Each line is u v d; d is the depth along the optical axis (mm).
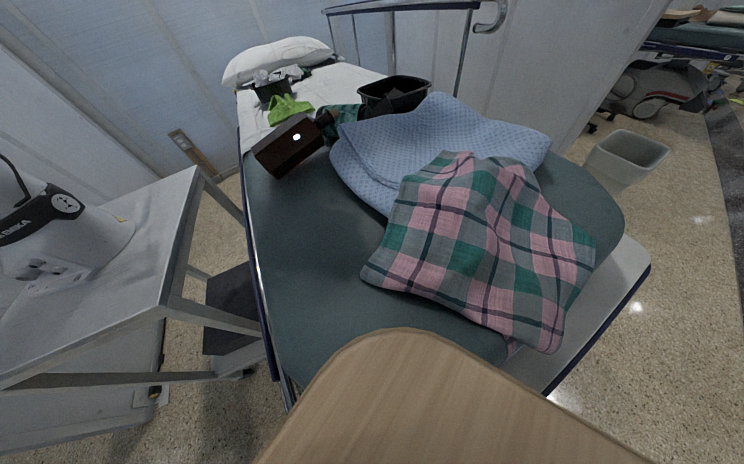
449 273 207
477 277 214
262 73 677
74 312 266
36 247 249
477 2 415
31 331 251
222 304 684
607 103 1917
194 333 928
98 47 902
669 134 1479
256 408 718
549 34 781
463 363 77
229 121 1503
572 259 234
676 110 1717
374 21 1508
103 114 1078
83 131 983
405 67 1741
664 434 517
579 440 57
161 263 308
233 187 1671
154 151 1355
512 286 217
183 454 634
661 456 489
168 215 388
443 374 75
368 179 325
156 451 642
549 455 56
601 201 283
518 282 216
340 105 425
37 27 755
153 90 1141
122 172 1146
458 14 1082
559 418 61
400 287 224
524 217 264
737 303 690
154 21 952
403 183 272
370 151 352
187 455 632
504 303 210
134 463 620
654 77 1461
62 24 790
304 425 69
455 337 202
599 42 659
